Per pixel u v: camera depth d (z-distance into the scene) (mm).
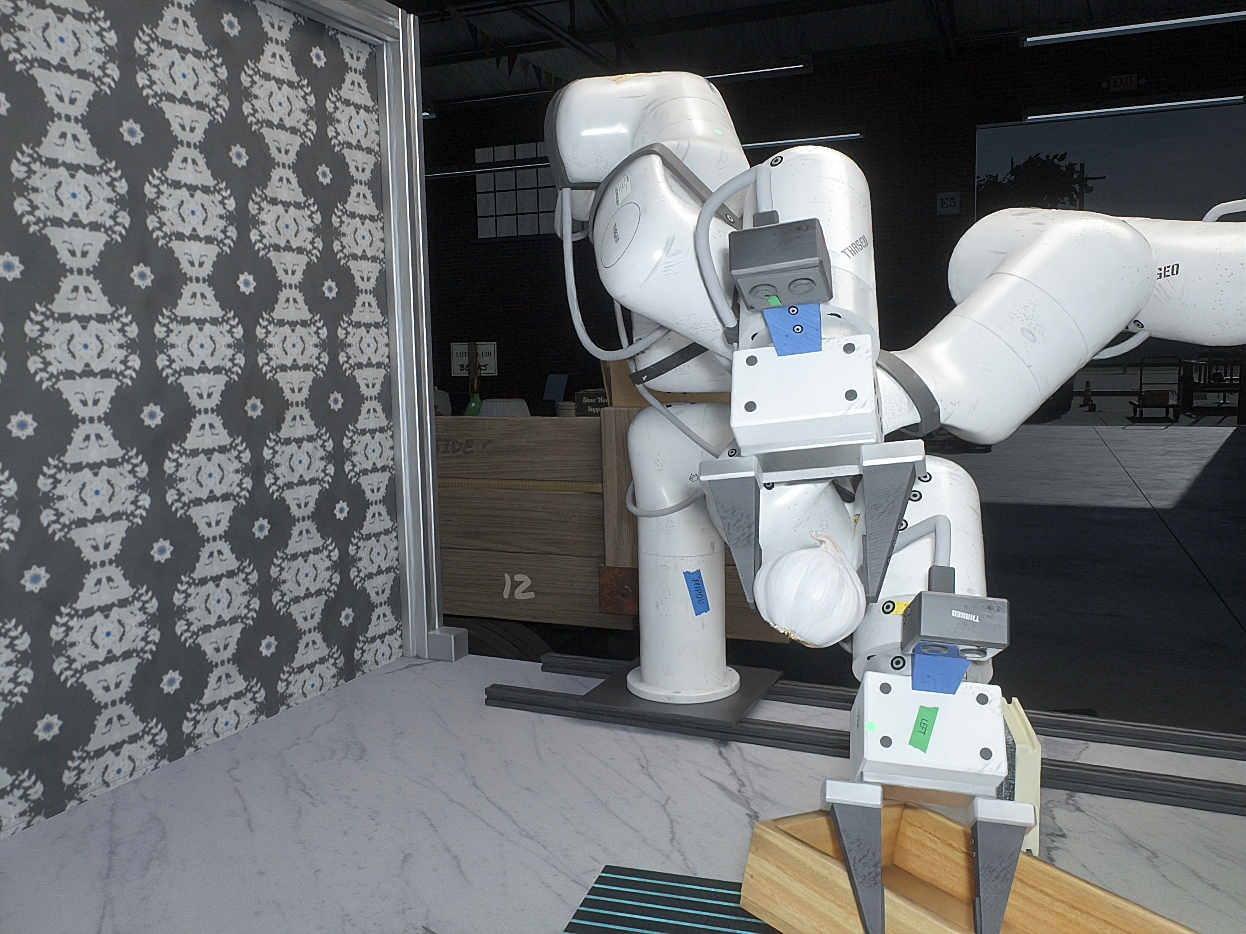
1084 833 827
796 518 586
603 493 1751
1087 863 780
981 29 13805
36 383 872
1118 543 5909
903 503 480
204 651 1047
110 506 942
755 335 544
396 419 1316
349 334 1239
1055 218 668
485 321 17323
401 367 1311
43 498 881
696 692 1079
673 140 692
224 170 1054
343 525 1239
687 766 977
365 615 1281
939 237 14386
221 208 1052
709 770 967
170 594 1006
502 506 1872
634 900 738
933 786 521
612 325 16474
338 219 1215
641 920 711
